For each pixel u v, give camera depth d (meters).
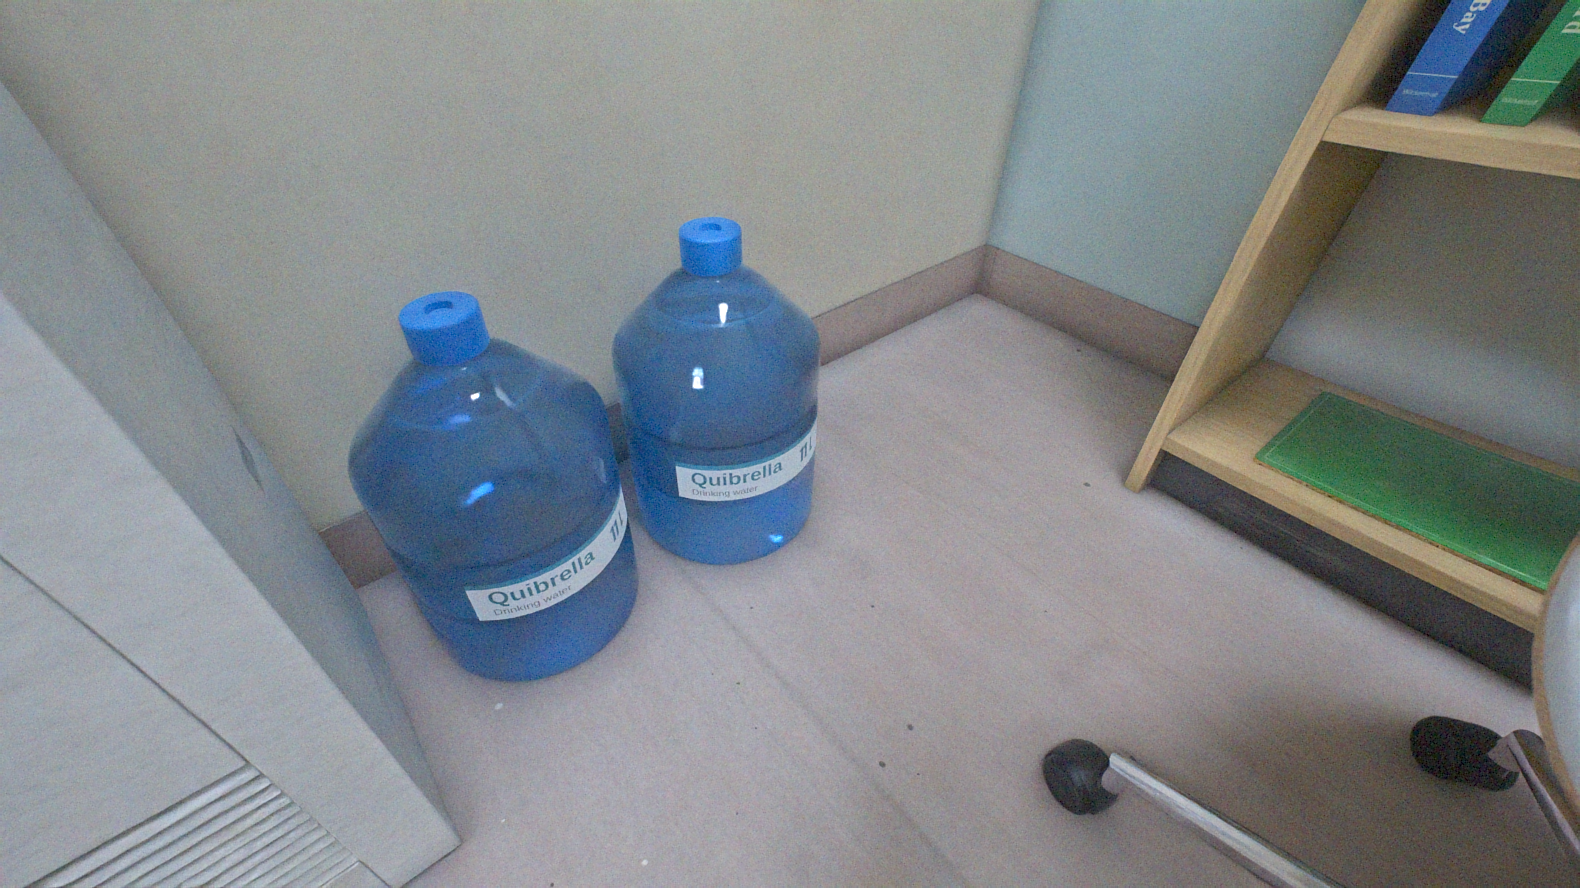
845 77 0.854
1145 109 0.962
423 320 0.515
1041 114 1.080
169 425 0.340
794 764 0.624
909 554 0.817
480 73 0.596
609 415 0.889
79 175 0.480
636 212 0.765
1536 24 0.676
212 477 0.368
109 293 0.368
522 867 0.561
